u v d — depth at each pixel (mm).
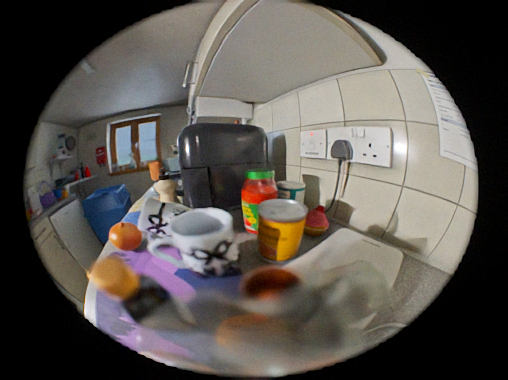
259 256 216
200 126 292
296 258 203
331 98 241
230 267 152
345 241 207
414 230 123
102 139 1092
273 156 533
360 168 239
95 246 695
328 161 315
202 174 322
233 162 353
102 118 954
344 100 214
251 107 575
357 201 258
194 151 302
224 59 171
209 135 301
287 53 144
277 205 215
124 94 692
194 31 200
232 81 289
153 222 187
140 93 821
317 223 249
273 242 182
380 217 204
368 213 232
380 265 120
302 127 363
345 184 283
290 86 316
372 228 221
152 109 1342
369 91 148
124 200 962
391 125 144
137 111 1239
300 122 365
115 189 1013
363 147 194
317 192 369
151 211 189
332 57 123
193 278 155
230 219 162
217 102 501
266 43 114
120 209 851
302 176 413
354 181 259
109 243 189
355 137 203
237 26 60
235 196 388
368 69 111
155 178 707
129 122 1302
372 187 220
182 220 173
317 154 309
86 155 994
